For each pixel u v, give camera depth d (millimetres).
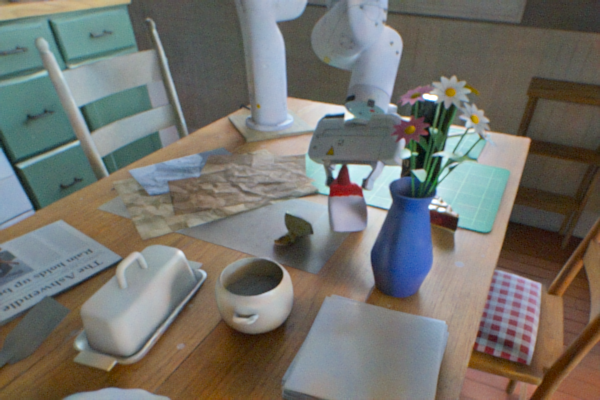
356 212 705
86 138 1016
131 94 2043
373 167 694
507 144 1045
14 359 492
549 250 2069
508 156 989
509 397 1409
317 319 517
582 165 1976
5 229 702
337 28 623
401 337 498
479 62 1885
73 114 978
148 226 716
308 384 444
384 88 690
